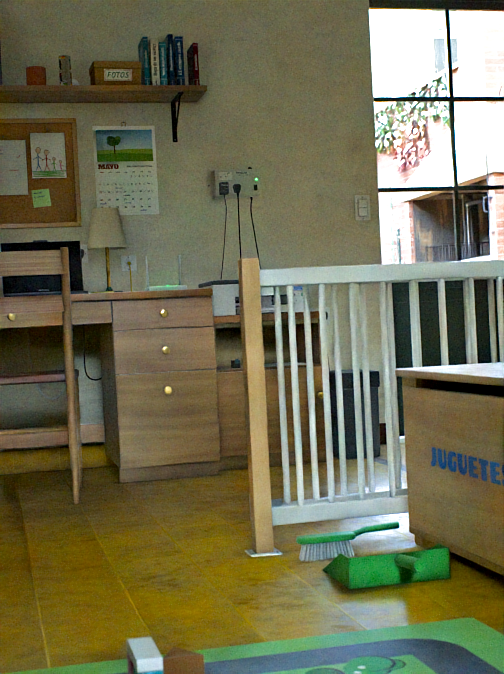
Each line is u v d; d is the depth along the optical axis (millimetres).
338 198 5259
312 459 3043
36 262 3889
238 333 5074
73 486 3944
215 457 4461
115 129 5013
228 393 4606
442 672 1853
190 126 5095
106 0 5006
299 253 5215
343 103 5264
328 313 5241
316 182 5234
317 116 5235
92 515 3672
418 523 2881
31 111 4930
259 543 2904
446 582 2503
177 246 5082
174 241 5079
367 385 3114
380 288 3001
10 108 4909
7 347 4907
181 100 5040
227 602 2424
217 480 4353
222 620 2278
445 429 2676
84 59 4984
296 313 4652
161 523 3453
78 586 2651
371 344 5298
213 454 4459
